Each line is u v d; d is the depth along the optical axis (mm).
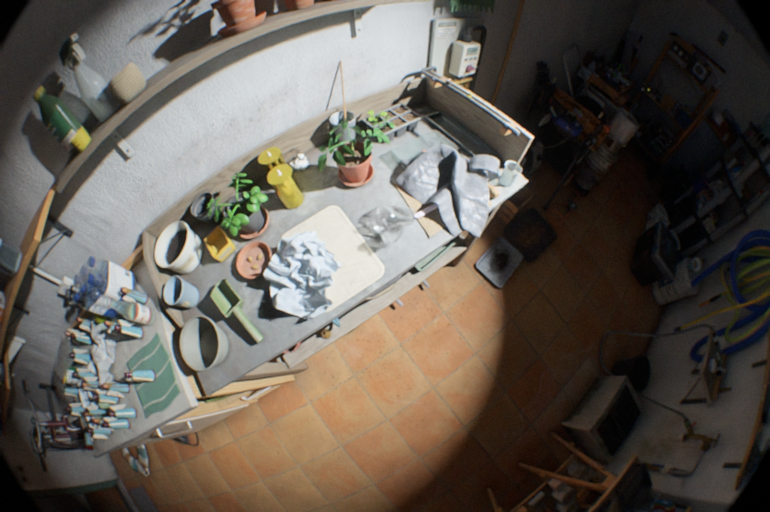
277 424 1150
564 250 1572
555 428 1057
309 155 824
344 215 710
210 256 669
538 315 1388
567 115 1215
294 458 1059
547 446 1011
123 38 182
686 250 1246
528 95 1457
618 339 1249
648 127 1931
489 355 1307
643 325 1259
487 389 1222
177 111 439
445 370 1286
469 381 1251
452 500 919
